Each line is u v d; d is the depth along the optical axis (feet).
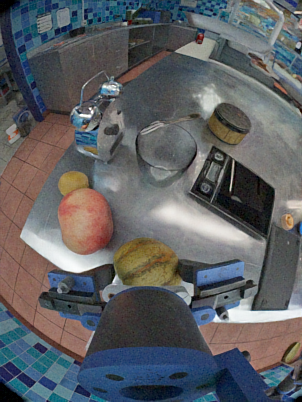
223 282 0.327
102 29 3.261
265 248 0.863
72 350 2.152
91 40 2.818
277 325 2.897
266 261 0.805
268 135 1.337
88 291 0.304
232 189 0.924
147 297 0.208
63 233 0.542
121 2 2.981
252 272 0.794
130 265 0.481
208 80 1.601
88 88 4.419
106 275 0.464
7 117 4.648
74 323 2.553
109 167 0.928
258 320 0.664
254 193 0.942
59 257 0.692
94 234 0.557
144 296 0.211
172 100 1.271
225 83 1.668
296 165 1.263
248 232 0.891
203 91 1.437
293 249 0.836
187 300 0.254
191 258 0.794
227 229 0.880
